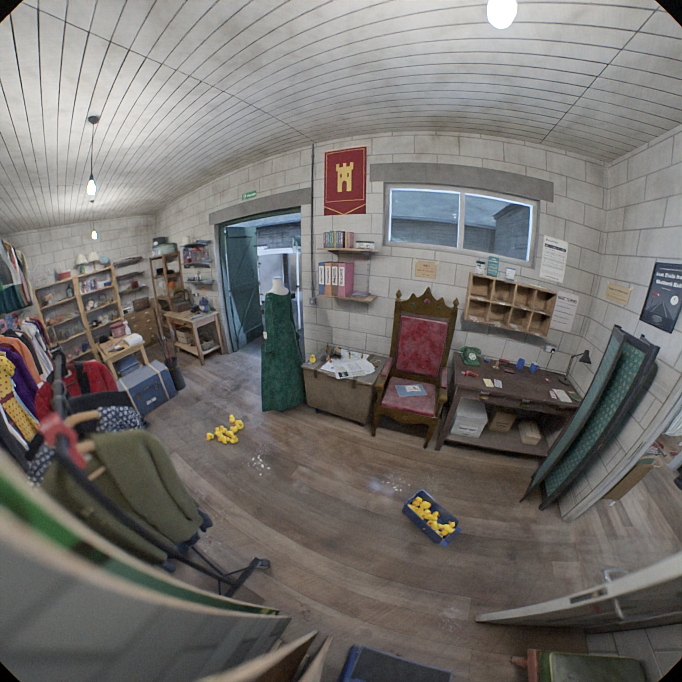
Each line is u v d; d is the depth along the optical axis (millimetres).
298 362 2651
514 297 1621
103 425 505
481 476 1682
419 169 1703
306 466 1942
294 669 344
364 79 857
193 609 190
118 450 435
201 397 2790
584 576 503
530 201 1385
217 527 1240
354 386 2166
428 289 2033
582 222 1138
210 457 1900
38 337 1419
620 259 884
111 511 295
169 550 440
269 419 2525
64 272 2105
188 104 846
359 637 594
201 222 3170
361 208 2102
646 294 641
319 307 2791
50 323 1981
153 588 190
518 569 781
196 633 175
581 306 1417
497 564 877
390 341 2552
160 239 3557
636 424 625
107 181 1439
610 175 769
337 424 2496
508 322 1722
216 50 464
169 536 582
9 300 955
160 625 122
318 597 848
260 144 1847
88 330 2738
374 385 2192
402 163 1741
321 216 2328
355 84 919
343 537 1294
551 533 923
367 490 1702
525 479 1510
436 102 1000
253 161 2321
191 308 3623
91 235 2549
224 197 2777
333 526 1383
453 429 2005
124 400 715
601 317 1186
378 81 866
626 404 649
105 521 341
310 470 1901
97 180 1299
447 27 347
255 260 4202
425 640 528
